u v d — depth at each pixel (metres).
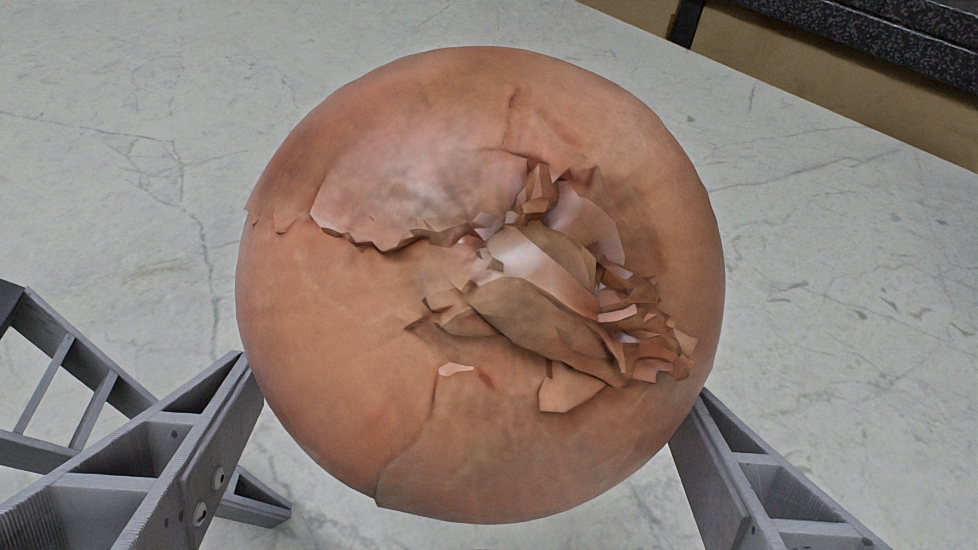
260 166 0.429
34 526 0.073
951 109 0.676
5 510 0.070
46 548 0.076
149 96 0.478
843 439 0.312
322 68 0.525
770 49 0.774
